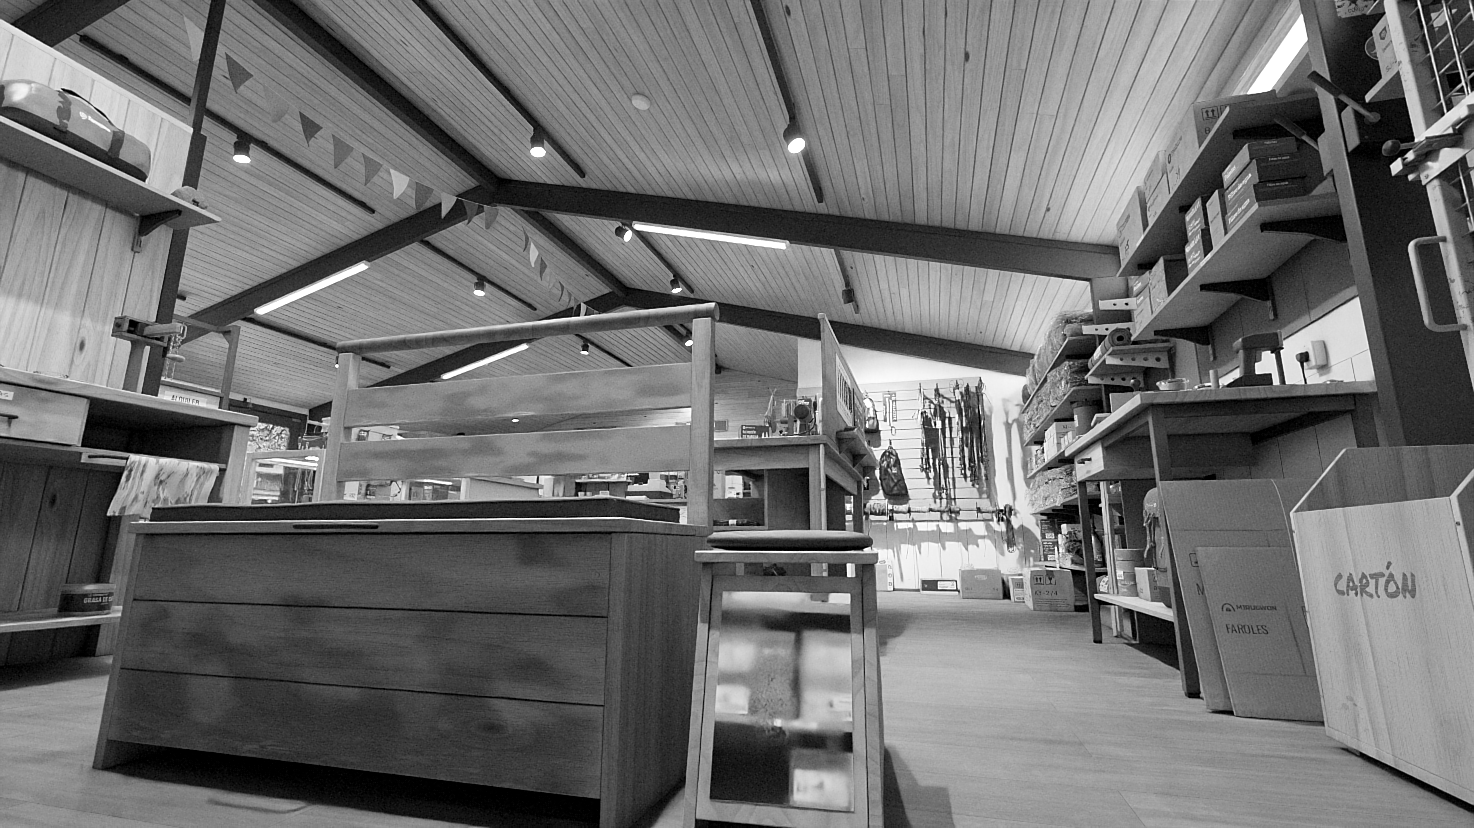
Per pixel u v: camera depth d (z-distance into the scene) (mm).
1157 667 2279
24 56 2360
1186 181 2324
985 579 5400
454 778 994
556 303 7834
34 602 2306
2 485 2243
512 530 1034
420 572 1084
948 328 6315
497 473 1540
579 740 951
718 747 926
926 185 3922
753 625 990
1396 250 1537
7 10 3457
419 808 1021
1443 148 983
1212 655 1690
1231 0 2261
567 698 969
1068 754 1305
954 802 1055
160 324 2542
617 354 9721
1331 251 1999
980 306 5568
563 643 988
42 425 1898
